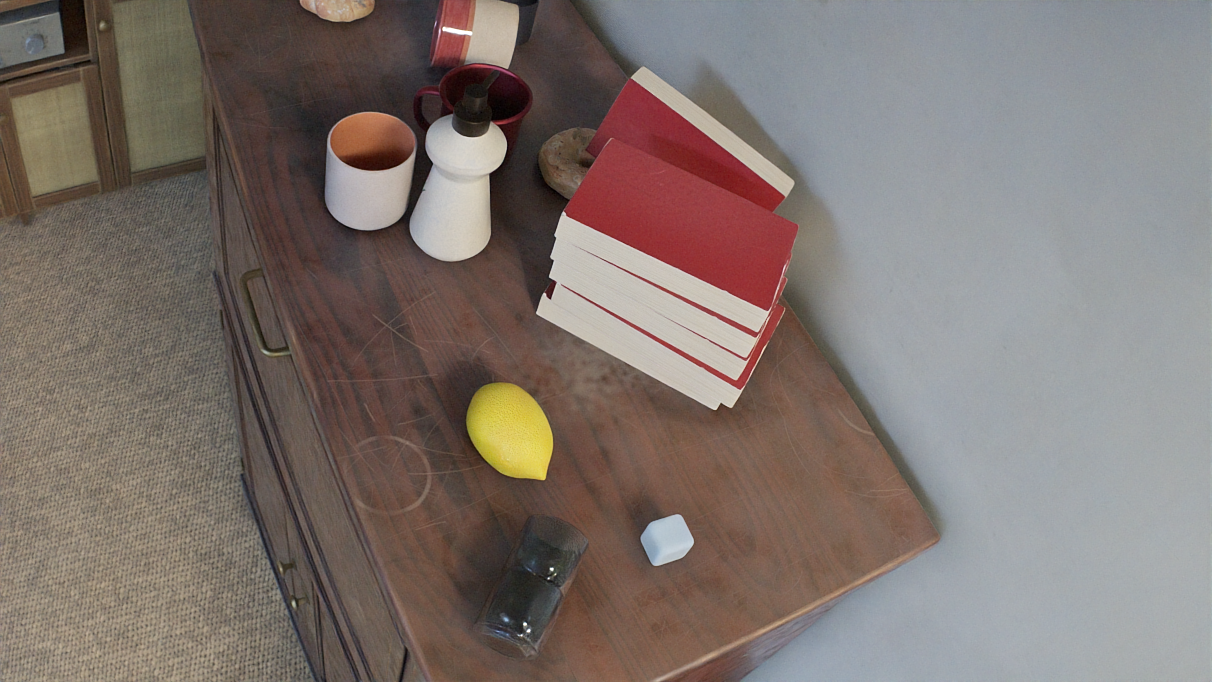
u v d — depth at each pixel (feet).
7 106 6.506
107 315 7.459
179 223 8.234
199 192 8.508
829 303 2.974
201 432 7.080
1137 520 2.066
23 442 6.551
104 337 7.327
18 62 6.389
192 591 6.295
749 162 2.817
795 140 2.928
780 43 2.868
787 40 2.836
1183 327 1.861
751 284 2.447
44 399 6.827
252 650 6.165
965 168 2.353
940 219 2.477
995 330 2.389
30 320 7.206
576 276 2.587
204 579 6.378
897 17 2.418
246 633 6.228
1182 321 1.860
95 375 7.096
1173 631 1.993
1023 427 2.366
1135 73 1.821
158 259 7.940
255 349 3.979
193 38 7.081
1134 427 2.036
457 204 2.627
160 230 8.132
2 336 7.033
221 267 4.500
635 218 2.489
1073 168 2.047
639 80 2.809
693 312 2.484
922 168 2.490
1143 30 1.769
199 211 8.375
